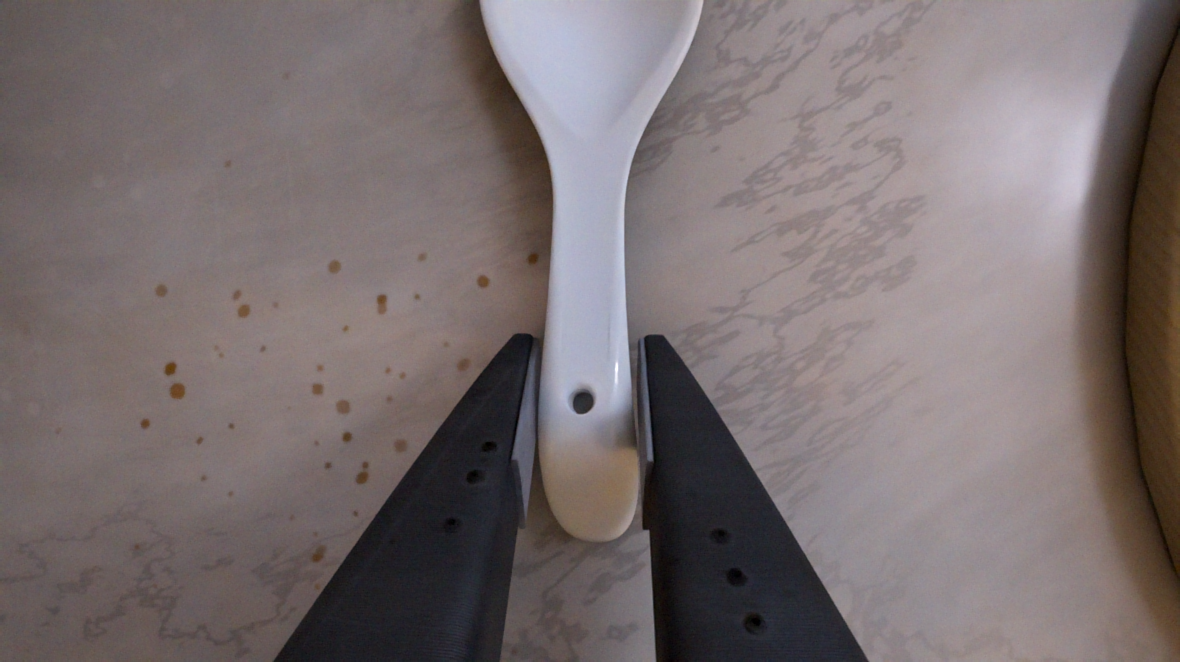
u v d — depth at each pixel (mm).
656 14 125
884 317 136
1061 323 133
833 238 135
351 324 145
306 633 74
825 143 132
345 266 144
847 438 139
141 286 148
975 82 129
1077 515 138
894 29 129
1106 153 128
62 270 149
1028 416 136
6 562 160
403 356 145
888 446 139
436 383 145
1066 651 141
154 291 148
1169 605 138
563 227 120
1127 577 138
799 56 131
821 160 133
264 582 155
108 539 157
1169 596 138
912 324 135
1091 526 138
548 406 116
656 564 88
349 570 81
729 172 135
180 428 152
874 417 138
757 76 132
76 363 152
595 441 117
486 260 141
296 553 153
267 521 153
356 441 148
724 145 134
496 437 101
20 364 153
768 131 133
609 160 123
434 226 141
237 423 150
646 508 105
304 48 138
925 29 128
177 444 152
